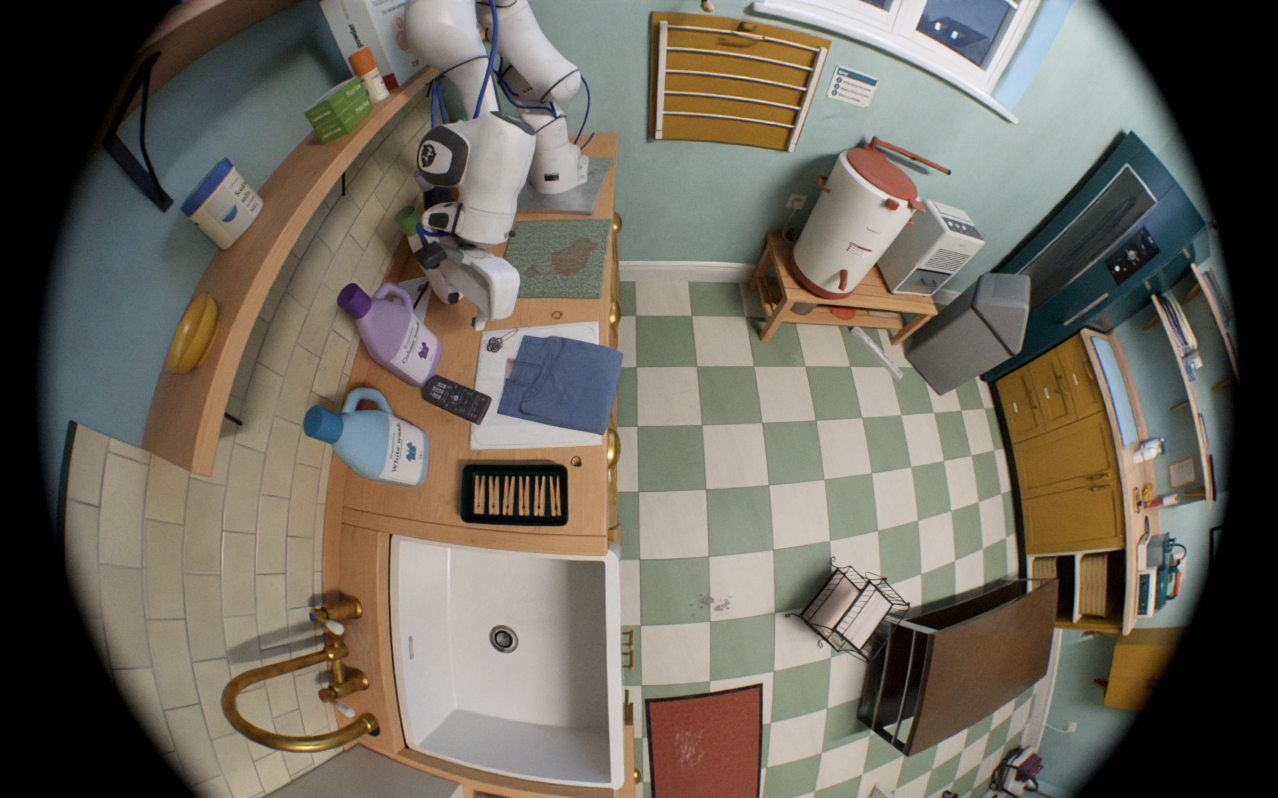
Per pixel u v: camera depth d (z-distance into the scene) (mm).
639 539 1375
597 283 752
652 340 1724
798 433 1541
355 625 461
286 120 303
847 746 899
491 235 415
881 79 686
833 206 985
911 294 1358
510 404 646
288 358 439
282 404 424
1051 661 716
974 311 1134
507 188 381
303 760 184
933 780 640
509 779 373
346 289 429
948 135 788
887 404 1591
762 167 1156
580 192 867
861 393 1616
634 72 811
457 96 811
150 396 152
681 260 1728
